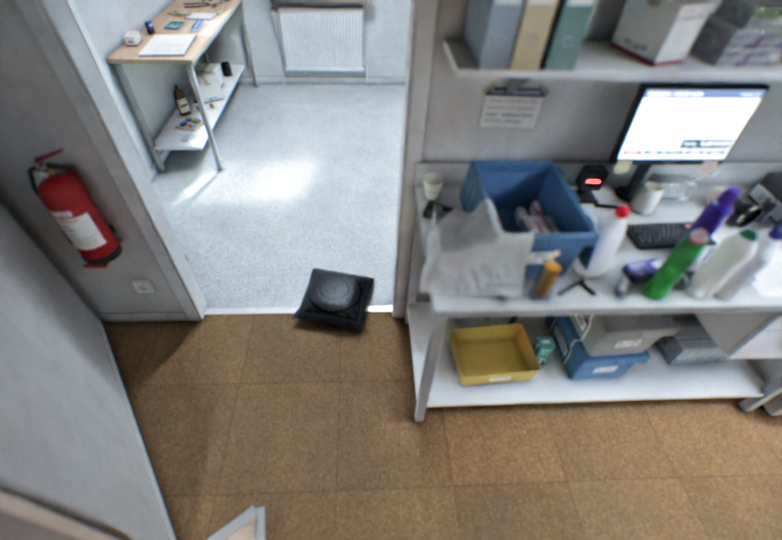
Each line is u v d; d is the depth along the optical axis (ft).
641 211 5.072
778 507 5.593
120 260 6.299
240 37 13.626
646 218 5.085
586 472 5.821
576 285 4.198
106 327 7.298
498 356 6.458
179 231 9.120
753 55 3.761
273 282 8.150
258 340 7.203
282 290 8.013
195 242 8.887
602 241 4.006
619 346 5.513
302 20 13.078
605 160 5.360
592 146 5.199
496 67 3.595
